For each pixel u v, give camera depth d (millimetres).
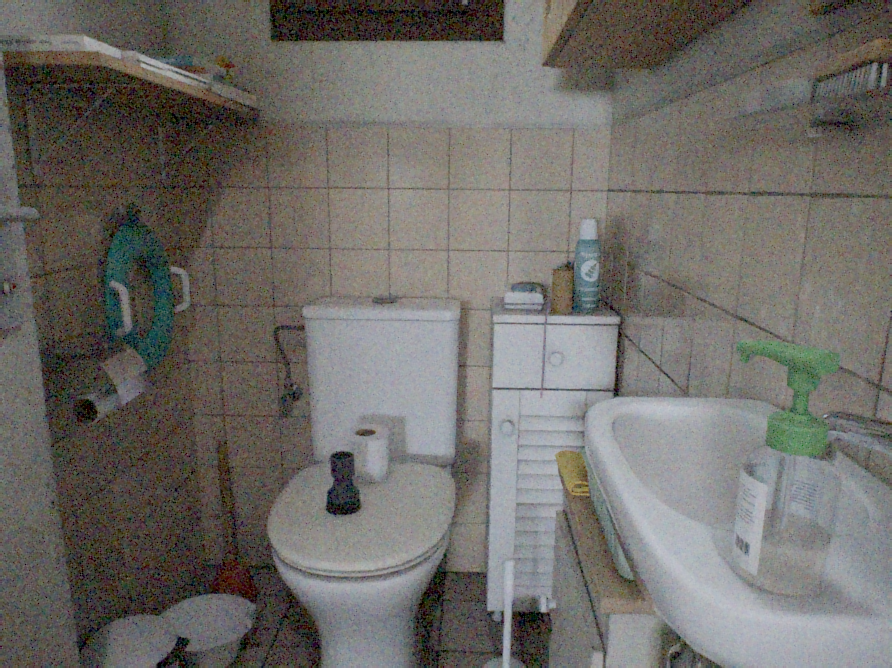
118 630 1236
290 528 1248
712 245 925
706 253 948
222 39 1606
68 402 1245
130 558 1483
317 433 1628
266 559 1908
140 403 1519
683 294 1048
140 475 1524
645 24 920
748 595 375
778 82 730
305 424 1815
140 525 1531
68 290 1239
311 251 1711
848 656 354
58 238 1206
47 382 1181
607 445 594
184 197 1692
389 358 1575
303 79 1620
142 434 1531
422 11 1567
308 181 1673
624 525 484
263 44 1606
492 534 1592
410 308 1552
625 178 1463
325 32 1588
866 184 563
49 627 884
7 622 805
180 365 1727
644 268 1289
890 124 531
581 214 1668
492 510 1579
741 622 361
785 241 708
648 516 465
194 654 1425
